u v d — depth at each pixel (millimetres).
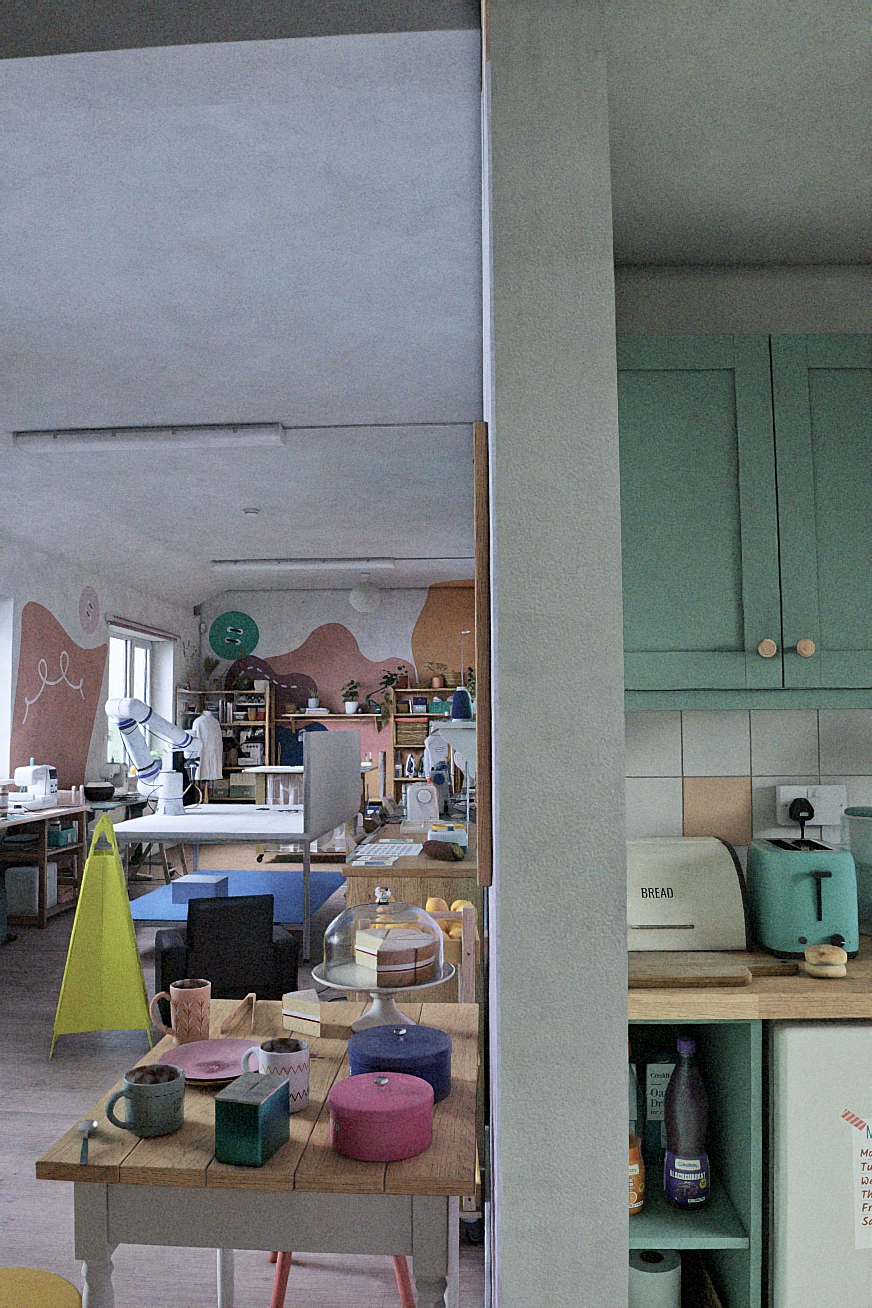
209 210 3027
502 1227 850
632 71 1512
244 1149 1253
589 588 886
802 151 1725
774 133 1672
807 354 1835
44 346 4106
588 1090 855
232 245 3259
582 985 862
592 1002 860
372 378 4559
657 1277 1563
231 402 4880
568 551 890
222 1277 1928
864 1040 1473
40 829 6208
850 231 2014
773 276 2174
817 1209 1458
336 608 11578
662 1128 1760
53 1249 2320
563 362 903
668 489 1840
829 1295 1447
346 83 1978
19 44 1868
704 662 1805
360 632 11541
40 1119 3129
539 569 890
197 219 3081
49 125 2555
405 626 11516
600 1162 849
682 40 1436
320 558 9490
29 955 5437
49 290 3568
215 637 11635
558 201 914
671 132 1676
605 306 904
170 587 10094
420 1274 1252
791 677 1794
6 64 1883
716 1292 1694
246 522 7784
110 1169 1247
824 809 2040
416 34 1830
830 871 1670
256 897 4217
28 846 6563
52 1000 4538
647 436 1849
